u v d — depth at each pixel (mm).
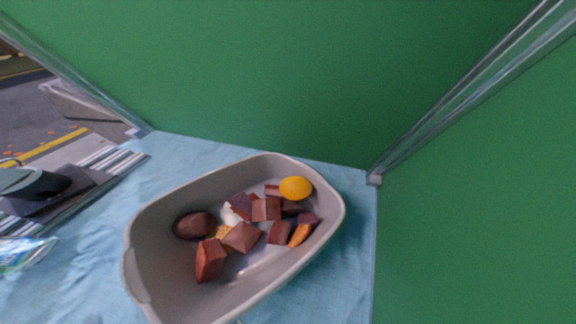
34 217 367
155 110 507
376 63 235
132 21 266
